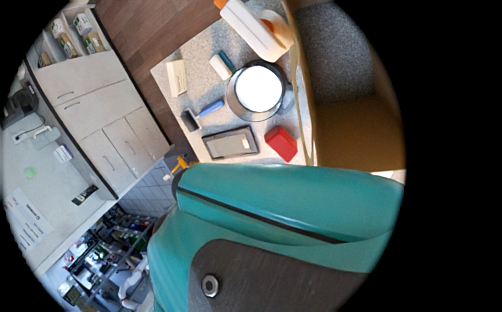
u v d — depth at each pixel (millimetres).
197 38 420
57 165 1376
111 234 3894
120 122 1548
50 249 1223
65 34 1311
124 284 2085
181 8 1196
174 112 587
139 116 1711
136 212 3879
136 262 2835
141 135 1698
